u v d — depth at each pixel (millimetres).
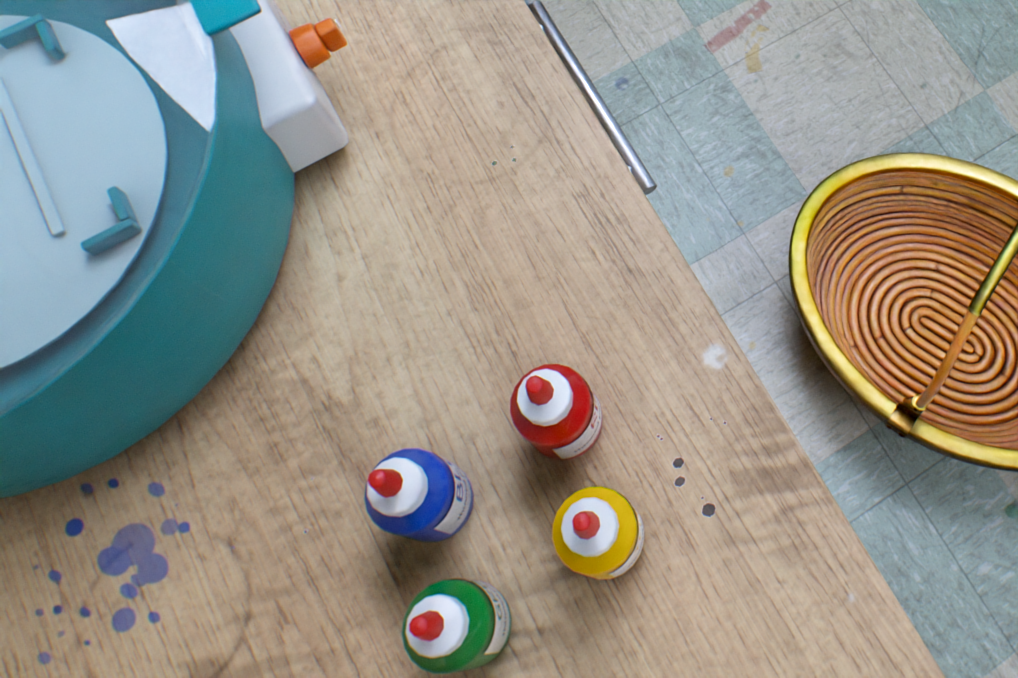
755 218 1566
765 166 1597
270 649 561
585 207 661
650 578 582
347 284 636
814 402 1468
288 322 626
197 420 603
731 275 1532
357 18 704
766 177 1591
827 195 1389
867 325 1499
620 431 611
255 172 578
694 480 602
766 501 600
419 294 636
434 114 680
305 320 627
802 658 570
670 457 607
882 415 1295
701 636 572
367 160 667
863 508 1418
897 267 1532
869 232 1525
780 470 606
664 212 1563
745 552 589
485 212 657
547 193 663
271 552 579
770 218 1567
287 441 601
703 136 1612
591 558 520
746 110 1631
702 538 591
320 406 609
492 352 625
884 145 1619
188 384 578
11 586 567
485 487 596
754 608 579
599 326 633
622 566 540
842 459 1441
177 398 578
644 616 575
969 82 1665
